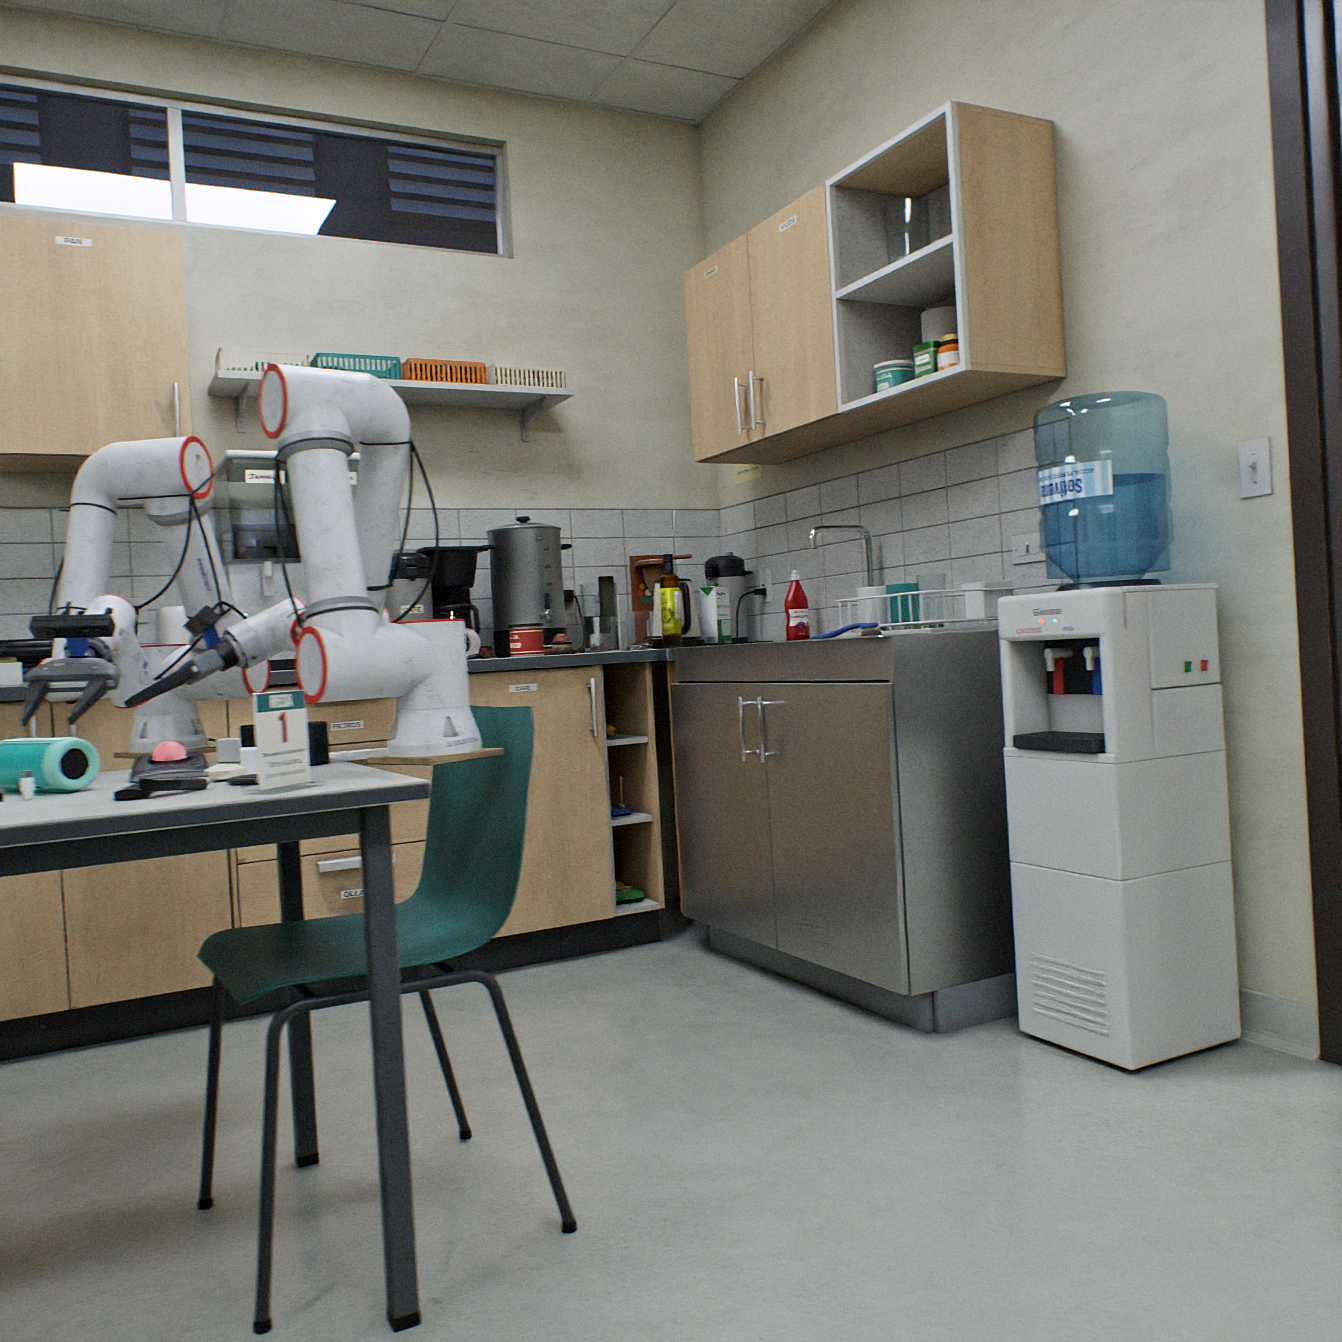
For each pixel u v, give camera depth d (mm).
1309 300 2332
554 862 3467
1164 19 2603
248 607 3304
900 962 2642
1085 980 2450
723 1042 2713
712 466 4403
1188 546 2622
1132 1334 1509
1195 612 2470
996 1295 1616
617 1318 1613
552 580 3771
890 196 3270
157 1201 2056
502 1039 2825
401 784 1585
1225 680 2558
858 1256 1739
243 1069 2717
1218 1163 1969
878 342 3242
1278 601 2438
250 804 1492
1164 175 2624
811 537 3445
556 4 3540
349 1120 2374
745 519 4244
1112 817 2367
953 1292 1629
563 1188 1860
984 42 3086
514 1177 2070
